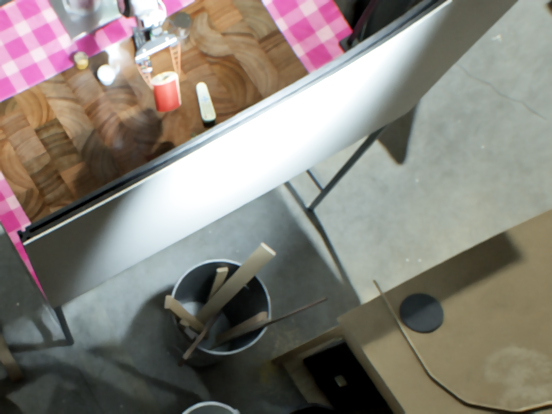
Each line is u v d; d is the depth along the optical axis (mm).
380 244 2844
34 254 1359
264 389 2661
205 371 2677
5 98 2072
